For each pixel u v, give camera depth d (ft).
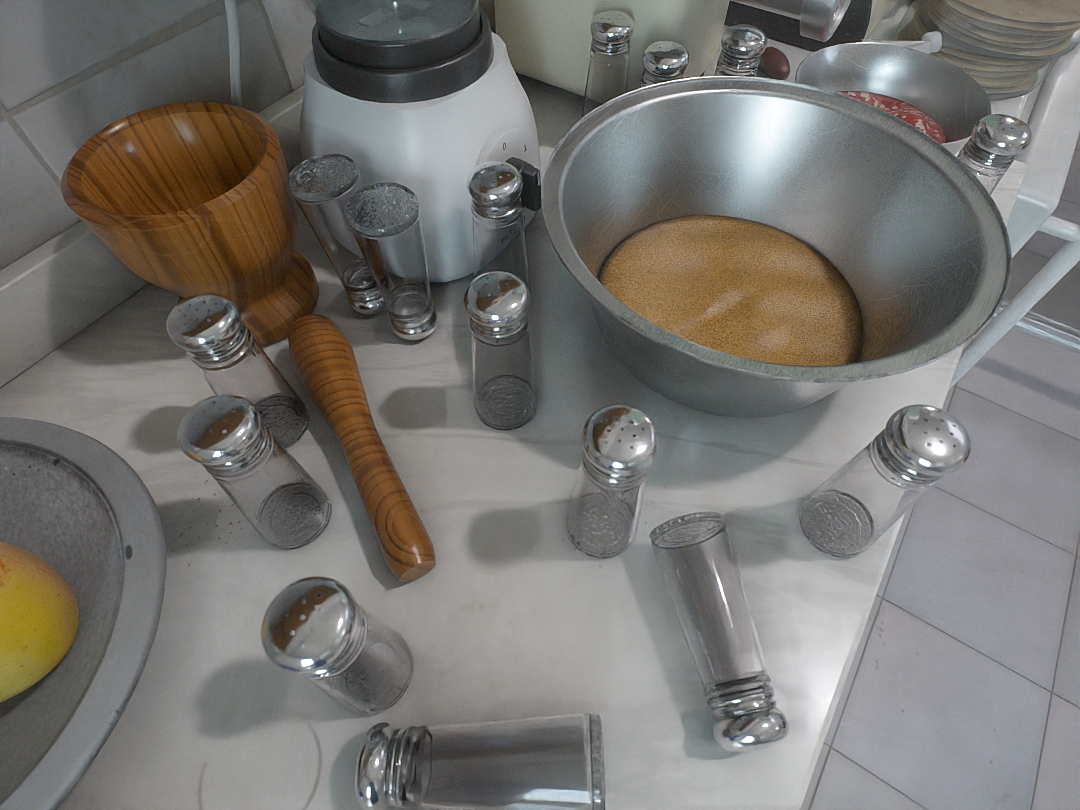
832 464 1.285
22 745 0.872
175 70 1.437
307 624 0.737
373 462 1.177
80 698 0.864
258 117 1.256
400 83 1.213
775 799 0.954
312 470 1.271
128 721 1.010
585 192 1.383
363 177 1.349
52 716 0.882
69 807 0.944
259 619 1.103
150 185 1.329
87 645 0.941
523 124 1.453
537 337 1.474
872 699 3.656
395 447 1.302
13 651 0.827
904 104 1.846
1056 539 4.222
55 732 0.850
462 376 1.408
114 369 1.414
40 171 1.303
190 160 1.354
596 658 1.068
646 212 1.592
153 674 1.050
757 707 0.925
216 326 1.009
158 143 1.300
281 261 1.328
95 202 1.169
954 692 3.679
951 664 3.767
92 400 1.365
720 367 0.982
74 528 1.051
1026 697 3.666
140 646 0.898
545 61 1.941
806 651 1.077
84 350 1.444
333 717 1.015
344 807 0.946
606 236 1.520
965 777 3.435
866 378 0.966
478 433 1.323
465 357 1.438
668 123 1.472
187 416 0.907
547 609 1.115
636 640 1.086
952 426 0.900
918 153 1.323
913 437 0.892
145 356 1.435
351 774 0.970
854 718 3.599
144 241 1.105
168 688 1.038
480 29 1.306
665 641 1.085
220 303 1.032
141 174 1.304
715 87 1.454
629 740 0.999
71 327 1.449
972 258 1.166
